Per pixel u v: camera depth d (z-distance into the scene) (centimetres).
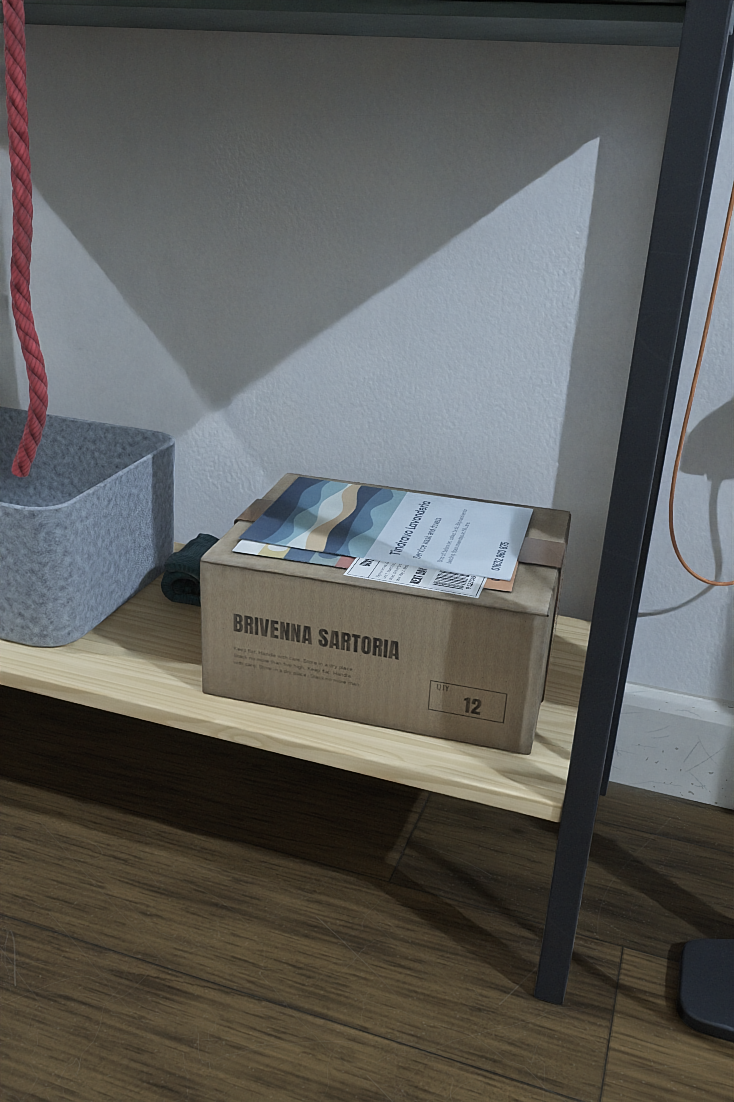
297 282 95.5
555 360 90.4
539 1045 73.6
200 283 98.8
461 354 93.0
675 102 52.3
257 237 95.2
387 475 99.9
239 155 92.9
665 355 57.1
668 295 55.8
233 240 96.1
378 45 85.5
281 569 75.3
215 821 94.3
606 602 63.7
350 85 87.4
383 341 94.9
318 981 78.0
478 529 83.3
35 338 64.4
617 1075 71.7
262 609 76.9
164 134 94.4
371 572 75.1
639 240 84.5
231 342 100.0
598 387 90.1
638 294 86.1
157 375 104.1
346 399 98.3
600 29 61.0
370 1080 70.4
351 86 87.4
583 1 56.7
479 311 91.0
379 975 78.8
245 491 105.8
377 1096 69.3
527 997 77.5
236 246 96.2
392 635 74.8
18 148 60.0
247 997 76.3
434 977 78.9
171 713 79.3
